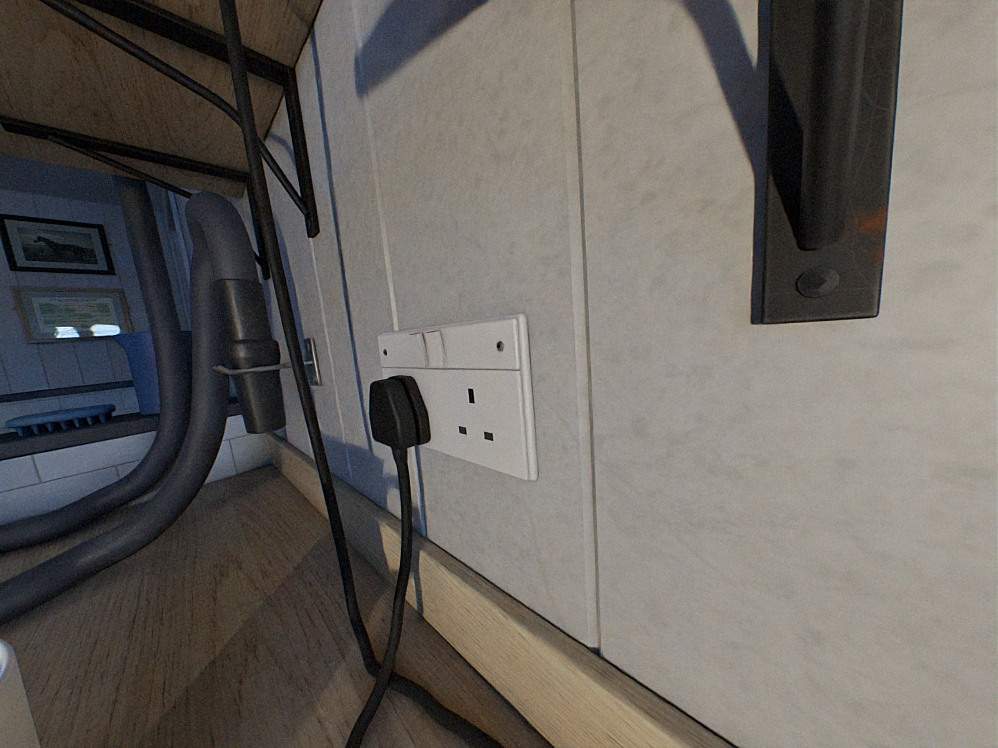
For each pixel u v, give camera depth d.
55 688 0.225
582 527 0.149
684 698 0.128
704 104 0.091
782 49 0.075
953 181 0.065
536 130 0.130
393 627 0.216
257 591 0.308
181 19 0.229
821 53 0.057
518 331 0.147
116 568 0.360
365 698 0.205
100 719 0.203
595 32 0.108
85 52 0.247
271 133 0.357
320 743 0.183
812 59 0.059
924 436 0.074
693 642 0.121
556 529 0.161
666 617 0.127
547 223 0.134
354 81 0.219
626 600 0.139
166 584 0.327
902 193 0.070
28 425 0.466
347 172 0.248
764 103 0.083
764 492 0.098
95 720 0.202
